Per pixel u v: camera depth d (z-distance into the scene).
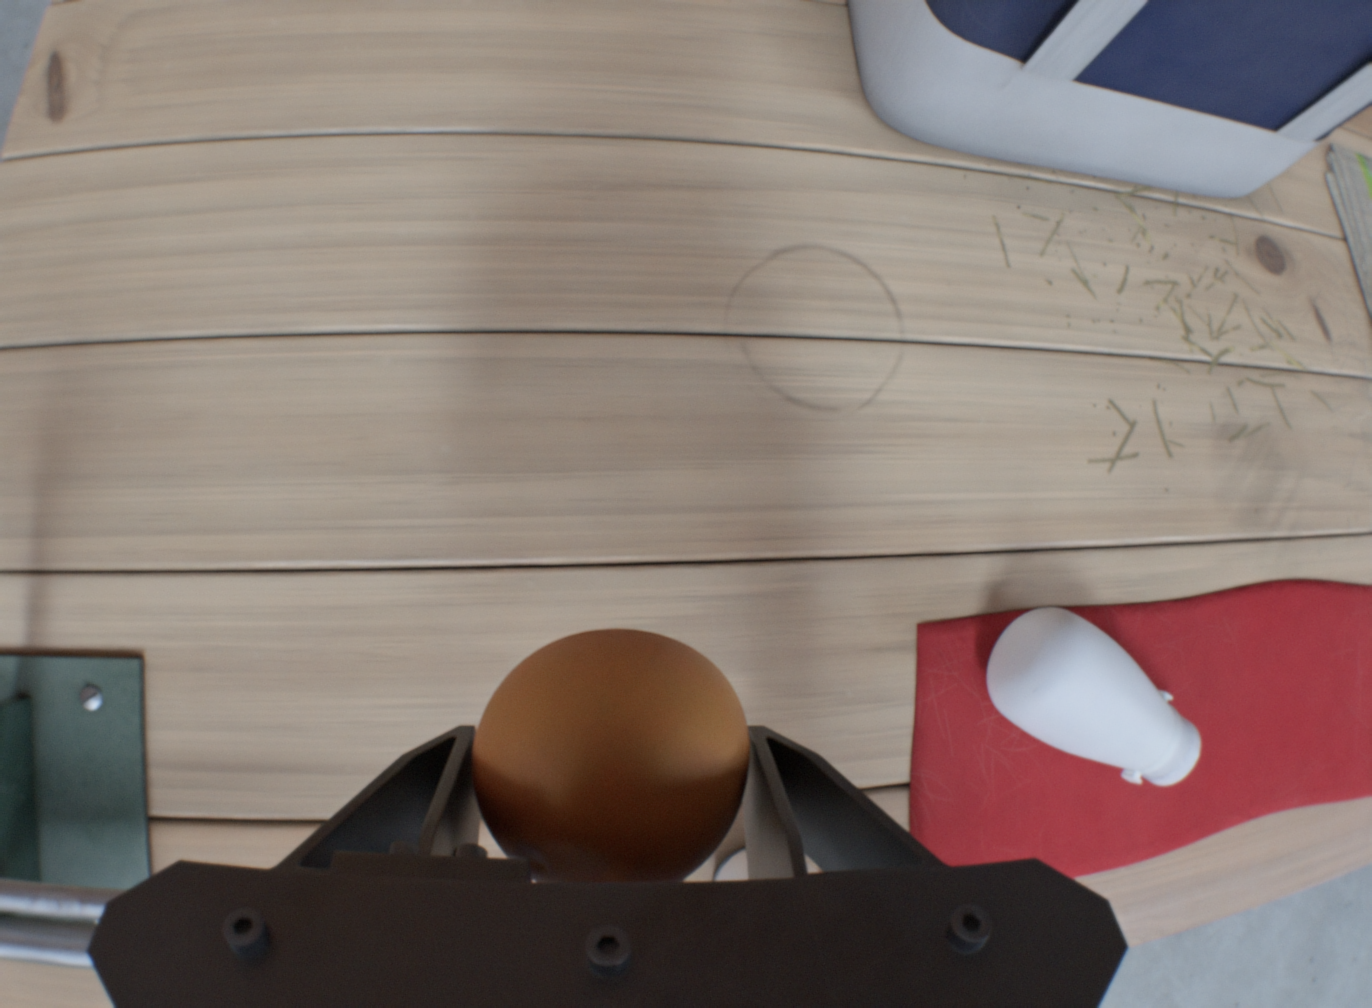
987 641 0.340
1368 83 0.288
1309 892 1.327
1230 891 0.343
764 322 0.347
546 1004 0.075
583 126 0.349
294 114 0.327
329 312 0.316
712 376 0.339
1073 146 0.367
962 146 0.374
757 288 0.350
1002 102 0.337
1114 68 0.307
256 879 0.083
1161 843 0.340
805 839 0.153
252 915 0.077
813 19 0.382
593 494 0.322
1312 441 0.397
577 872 0.130
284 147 0.324
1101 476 0.365
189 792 0.276
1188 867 0.341
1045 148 0.370
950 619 0.339
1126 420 0.373
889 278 0.362
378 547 0.304
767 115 0.367
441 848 0.120
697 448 0.333
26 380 0.288
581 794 0.126
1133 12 0.270
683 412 0.334
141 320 0.301
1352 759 0.369
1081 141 0.362
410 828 0.145
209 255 0.310
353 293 0.319
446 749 0.148
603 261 0.340
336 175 0.326
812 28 0.381
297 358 0.310
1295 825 0.356
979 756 0.331
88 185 0.305
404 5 0.345
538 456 0.321
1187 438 0.379
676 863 0.133
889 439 0.348
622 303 0.338
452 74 0.343
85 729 0.267
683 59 0.364
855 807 0.138
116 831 0.263
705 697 0.139
